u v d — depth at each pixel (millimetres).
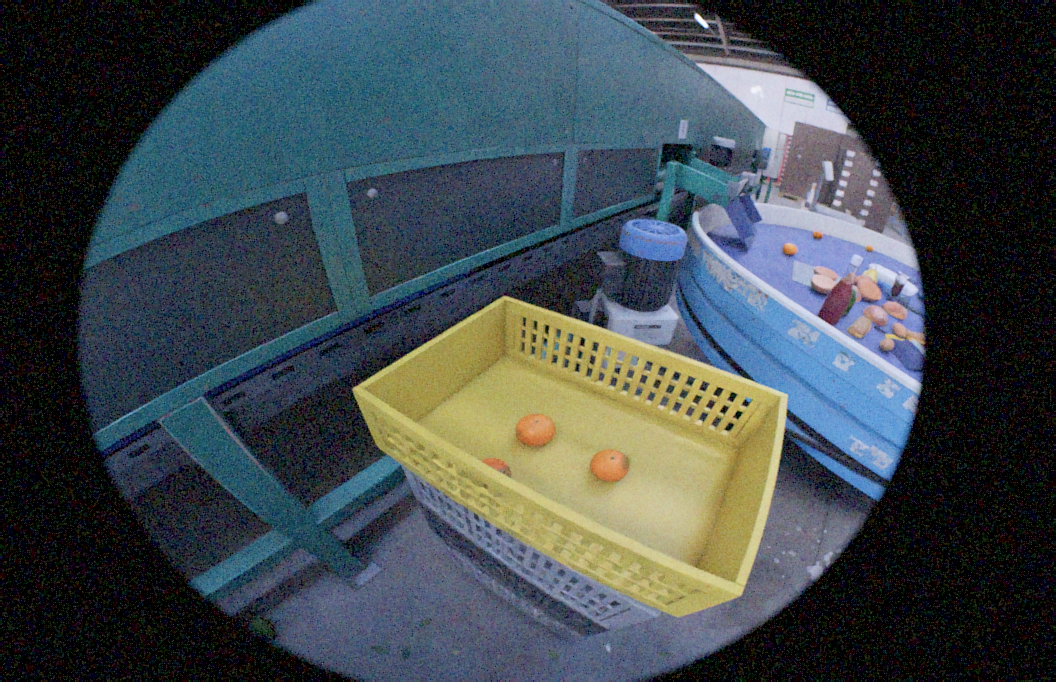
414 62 423
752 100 12968
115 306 287
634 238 804
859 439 586
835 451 650
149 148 246
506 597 894
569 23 582
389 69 404
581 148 831
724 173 1454
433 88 470
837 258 1369
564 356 690
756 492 350
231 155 322
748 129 2674
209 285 375
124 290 291
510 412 643
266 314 453
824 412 663
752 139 3056
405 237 581
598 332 606
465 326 622
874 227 4819
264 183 370
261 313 447
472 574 960
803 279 1108
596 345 1072
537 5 502
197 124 274
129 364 320
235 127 308
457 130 545
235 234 375
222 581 531
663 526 442
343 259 508
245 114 308
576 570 396
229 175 333
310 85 344
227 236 368
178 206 303
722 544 348
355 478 811
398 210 546
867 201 4692
